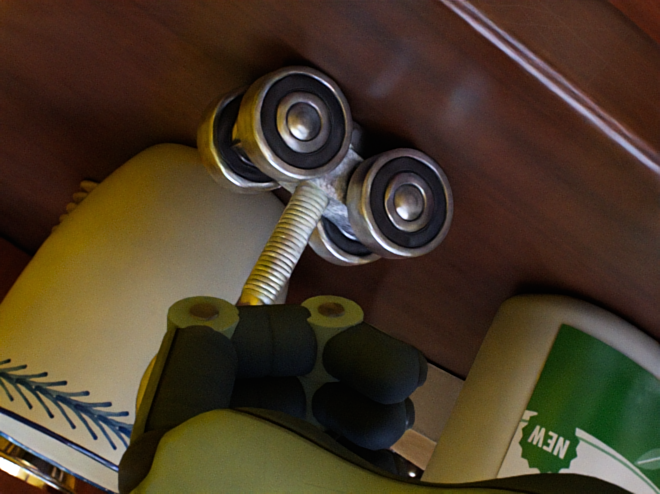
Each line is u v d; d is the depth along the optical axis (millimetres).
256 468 164
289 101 308
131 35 347
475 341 446
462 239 369
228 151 327
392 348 208
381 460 222
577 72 274
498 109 291
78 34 363
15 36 387
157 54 351
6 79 425
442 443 361
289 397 222
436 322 446
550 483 157
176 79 360
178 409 184
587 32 277
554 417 347
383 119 323
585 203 313
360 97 318
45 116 441
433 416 485
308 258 448
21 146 485
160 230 376
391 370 206
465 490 158
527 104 283
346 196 326
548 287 372
